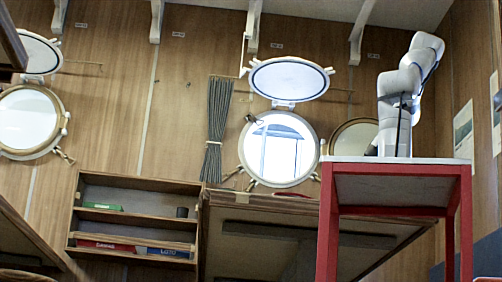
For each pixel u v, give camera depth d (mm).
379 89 1997
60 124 4104
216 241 2820
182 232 3982
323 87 4027
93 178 3911
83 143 4132
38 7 4428
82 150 4117
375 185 1908
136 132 4180
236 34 4455
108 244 3737
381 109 1973
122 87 4275
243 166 4145
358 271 3177
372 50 4485
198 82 4321
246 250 2935
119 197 4026
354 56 4377
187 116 4238
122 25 4422
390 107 1963
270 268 3275
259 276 3505
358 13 4435
